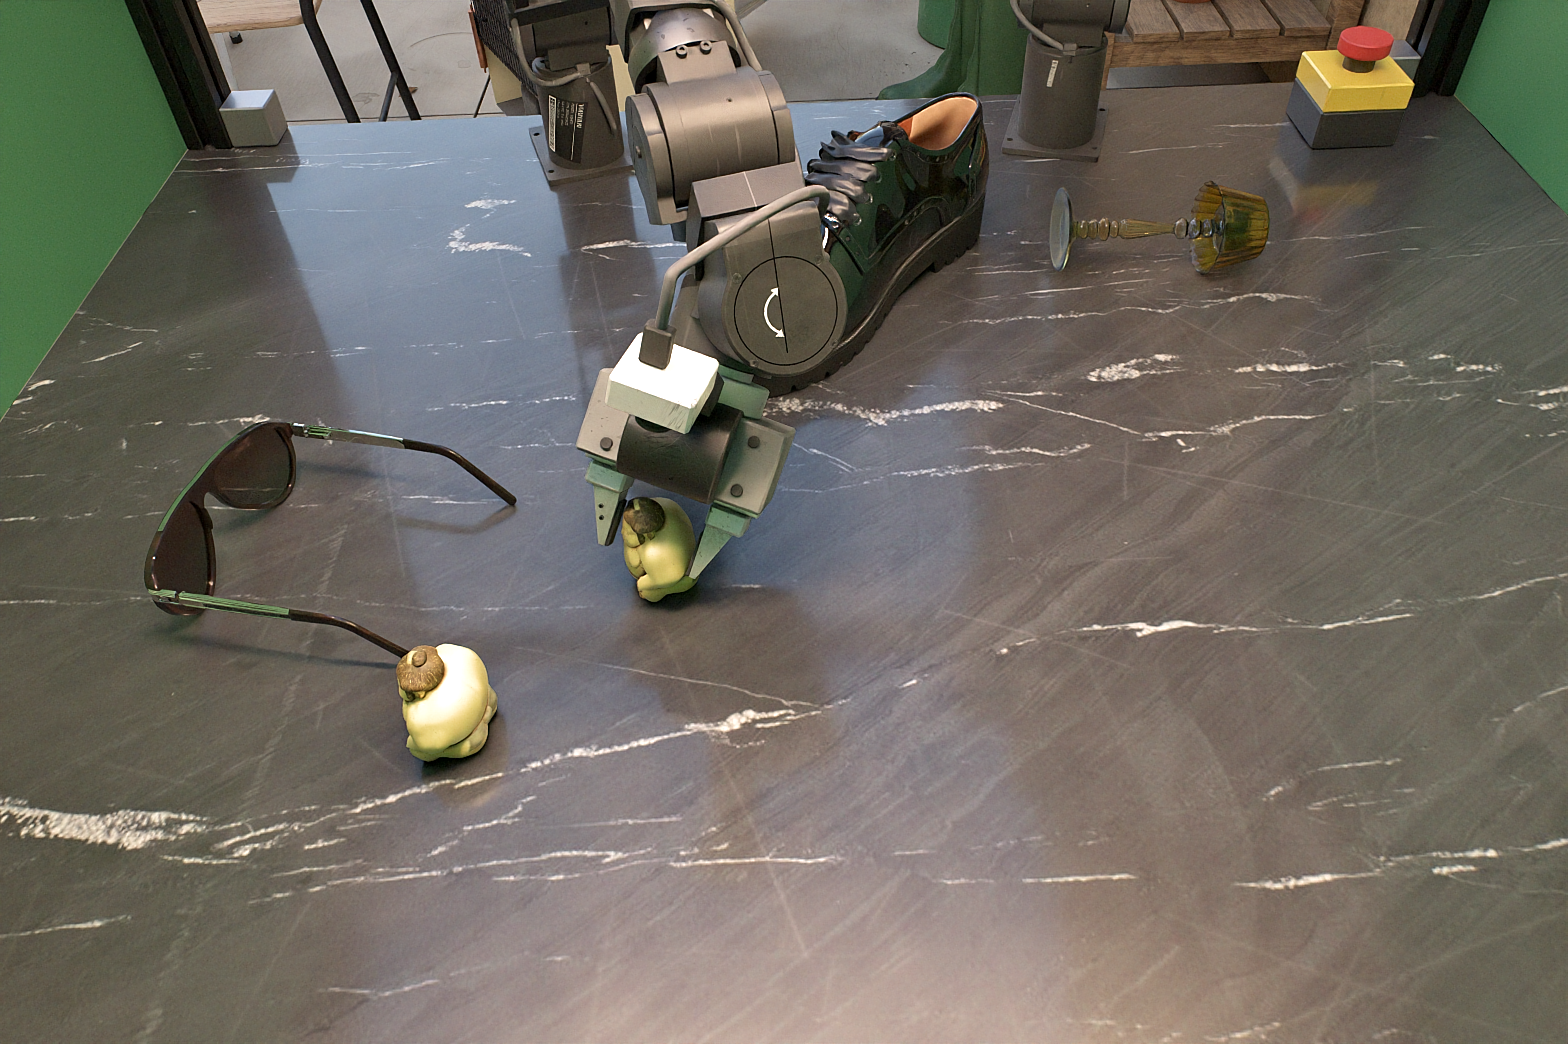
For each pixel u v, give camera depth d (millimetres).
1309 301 824
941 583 650
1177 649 612
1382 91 937
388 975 503
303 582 667
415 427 760
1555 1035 469
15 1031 492
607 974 500
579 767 574
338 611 651
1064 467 712
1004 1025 480
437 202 961
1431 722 575
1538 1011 476
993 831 542
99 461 747
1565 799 543
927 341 806
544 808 558
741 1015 486
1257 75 2667
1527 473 695
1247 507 683
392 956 509
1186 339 798
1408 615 623
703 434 564
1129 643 616
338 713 602
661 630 633
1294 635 616
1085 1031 477
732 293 515
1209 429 732
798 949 505
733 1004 489
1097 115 1016
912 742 577
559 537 685
